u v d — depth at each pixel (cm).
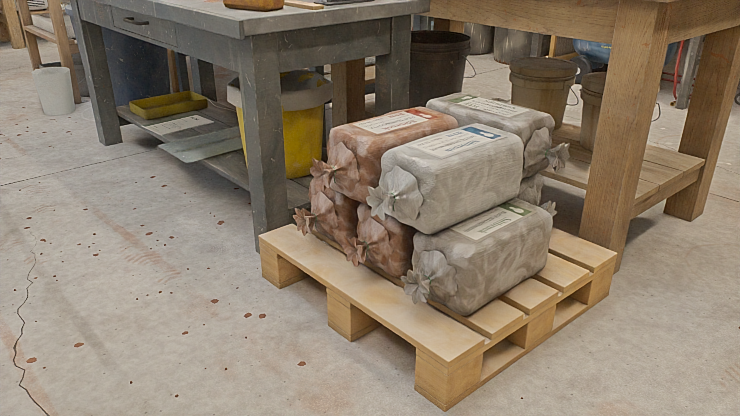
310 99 164.3
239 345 127.3
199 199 193.3
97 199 193.0
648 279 151.0
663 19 124.0
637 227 176.5
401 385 116.5
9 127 259.0
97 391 114.8
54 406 111.2
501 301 121.5
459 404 112.0
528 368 121.0
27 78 338.0
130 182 205.5
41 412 109.9
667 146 239.5
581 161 169.0
